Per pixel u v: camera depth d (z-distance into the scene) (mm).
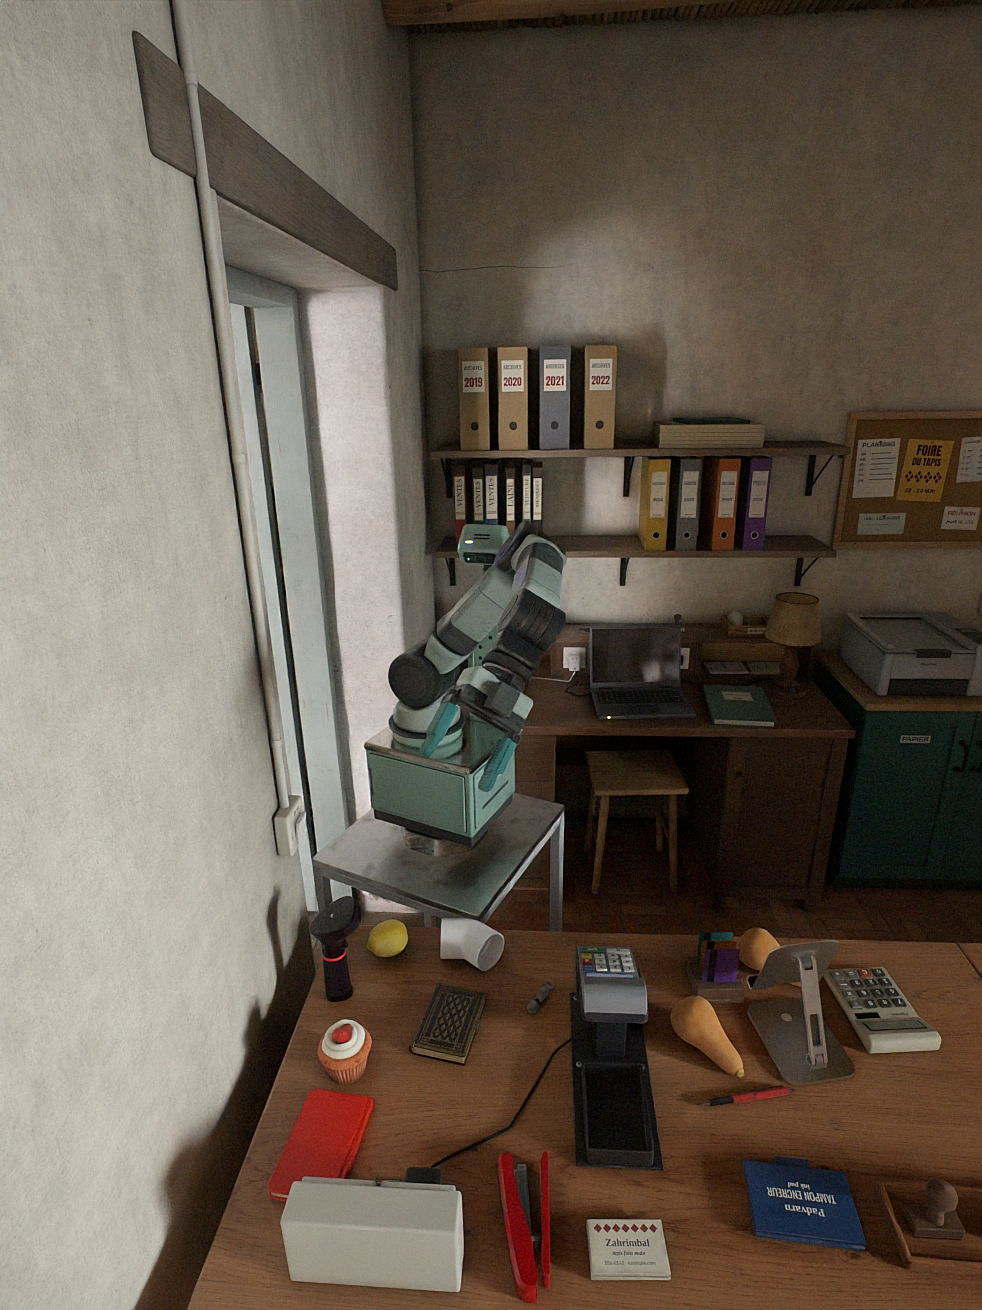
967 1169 904
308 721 2408
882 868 2688
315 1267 793
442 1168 919
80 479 701
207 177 918
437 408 2727
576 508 2818
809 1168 895
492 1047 1087
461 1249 800
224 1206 1025
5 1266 604
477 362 2419
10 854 609
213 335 980
